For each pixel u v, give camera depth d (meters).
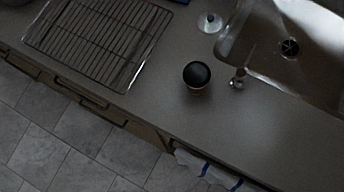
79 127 1.790
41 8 0.981
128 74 0.895
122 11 0.957
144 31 0.932
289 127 0.826
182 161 1.039
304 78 1.071
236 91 0.863
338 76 1.066
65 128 1.793
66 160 1.737
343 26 1.123
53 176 1.713
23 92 1.874
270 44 1.115
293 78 1.073
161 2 0.959
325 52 1.095
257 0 1.171
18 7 0.989
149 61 0.903
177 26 0.931
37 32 0.954
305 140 0.813
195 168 0.962
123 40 0.927
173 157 1.714
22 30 0.961
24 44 0.945
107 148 1.747
